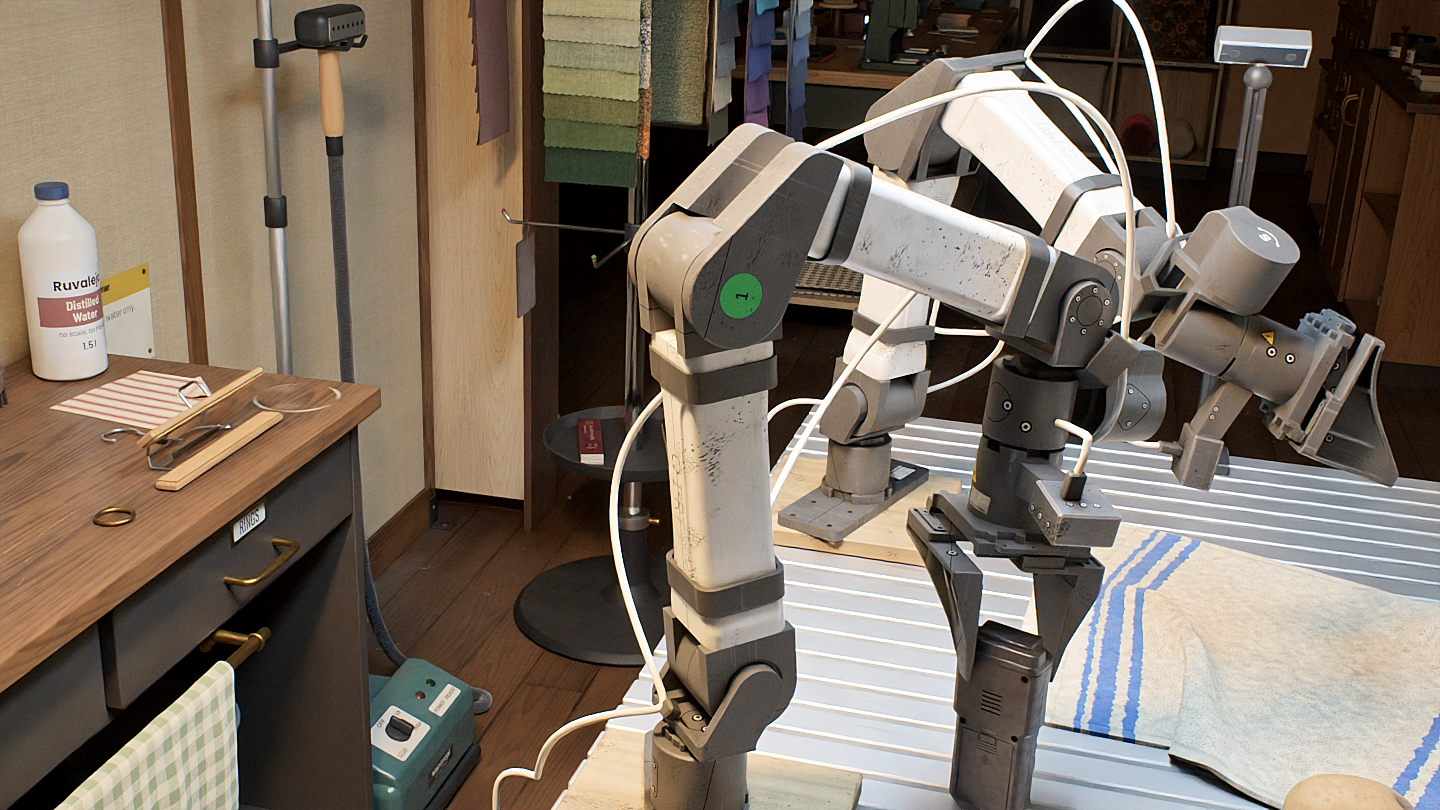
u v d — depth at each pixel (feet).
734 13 9.479
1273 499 5.481
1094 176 4.184
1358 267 17.693
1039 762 3.851
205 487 5.764
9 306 6.957
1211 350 3.943
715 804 3.340
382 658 10.048
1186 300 3.927
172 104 7.976
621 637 10.215
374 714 8.182
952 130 4.413
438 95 10.946
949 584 3.474
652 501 12.546
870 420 4.893
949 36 17.524
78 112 7.271
